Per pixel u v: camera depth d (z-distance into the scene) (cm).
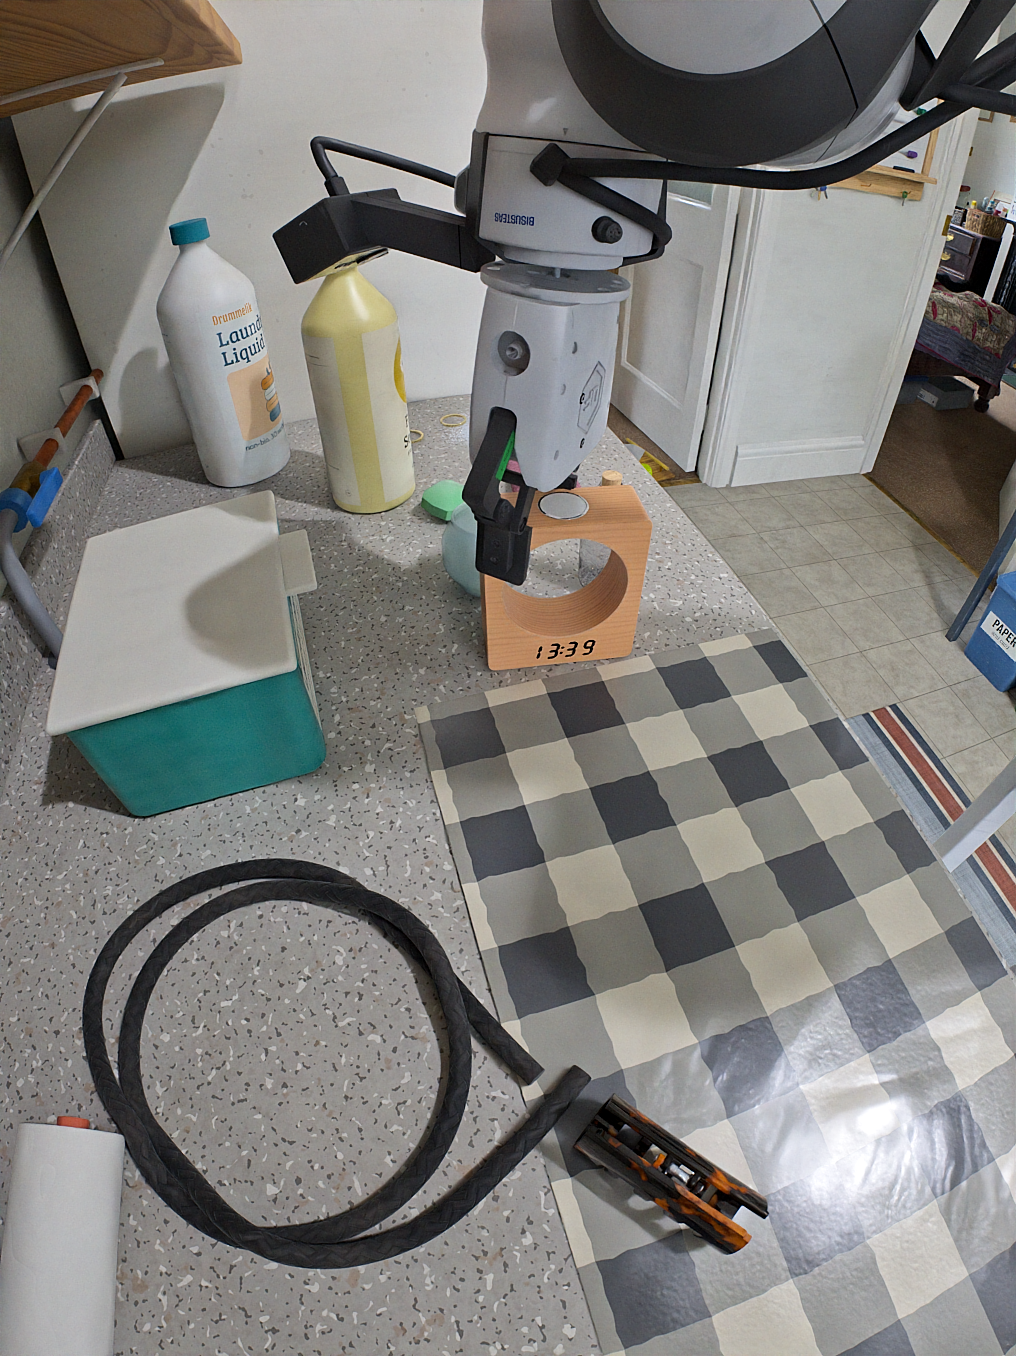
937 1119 24.7
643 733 42.1
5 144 45.6
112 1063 27.3
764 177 20.3
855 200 161.3
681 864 35.5
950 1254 20.3
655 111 13.5
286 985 30.9
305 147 54.1
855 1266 20.7
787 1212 22.7
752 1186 23.7
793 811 37.7
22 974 30.0
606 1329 19.9
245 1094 26.9
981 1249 20.2
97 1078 25.5
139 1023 28.3
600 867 35.5
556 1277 21.6
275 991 30.6
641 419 259.7
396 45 48.9
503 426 30.1
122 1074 26.1
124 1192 23.0
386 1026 29.6
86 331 60.1
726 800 38.4
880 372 212.3
